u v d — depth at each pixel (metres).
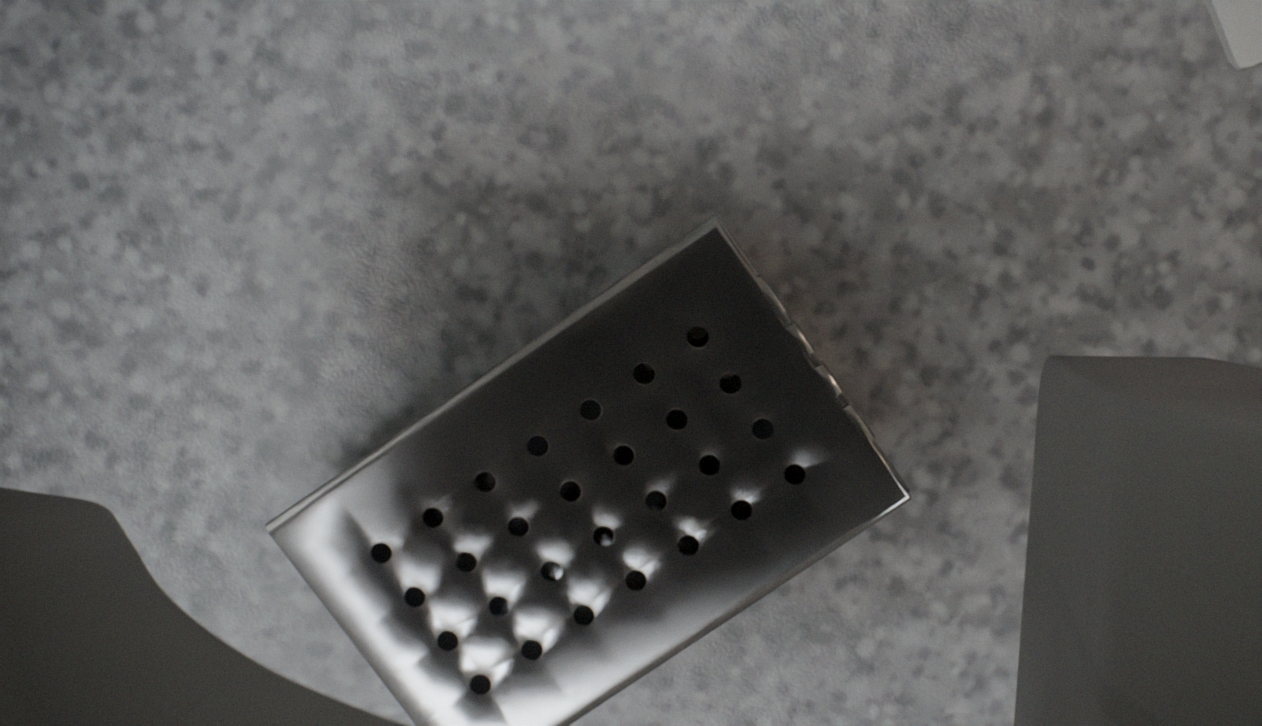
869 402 0.209
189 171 0.204
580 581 0.201
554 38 0.201
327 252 0.206
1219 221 0.205
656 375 0.197
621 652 0.203
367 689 0.216
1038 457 0.155
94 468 0.210
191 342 0.208
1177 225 0.205
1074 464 0.142
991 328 0.207
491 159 0.204
